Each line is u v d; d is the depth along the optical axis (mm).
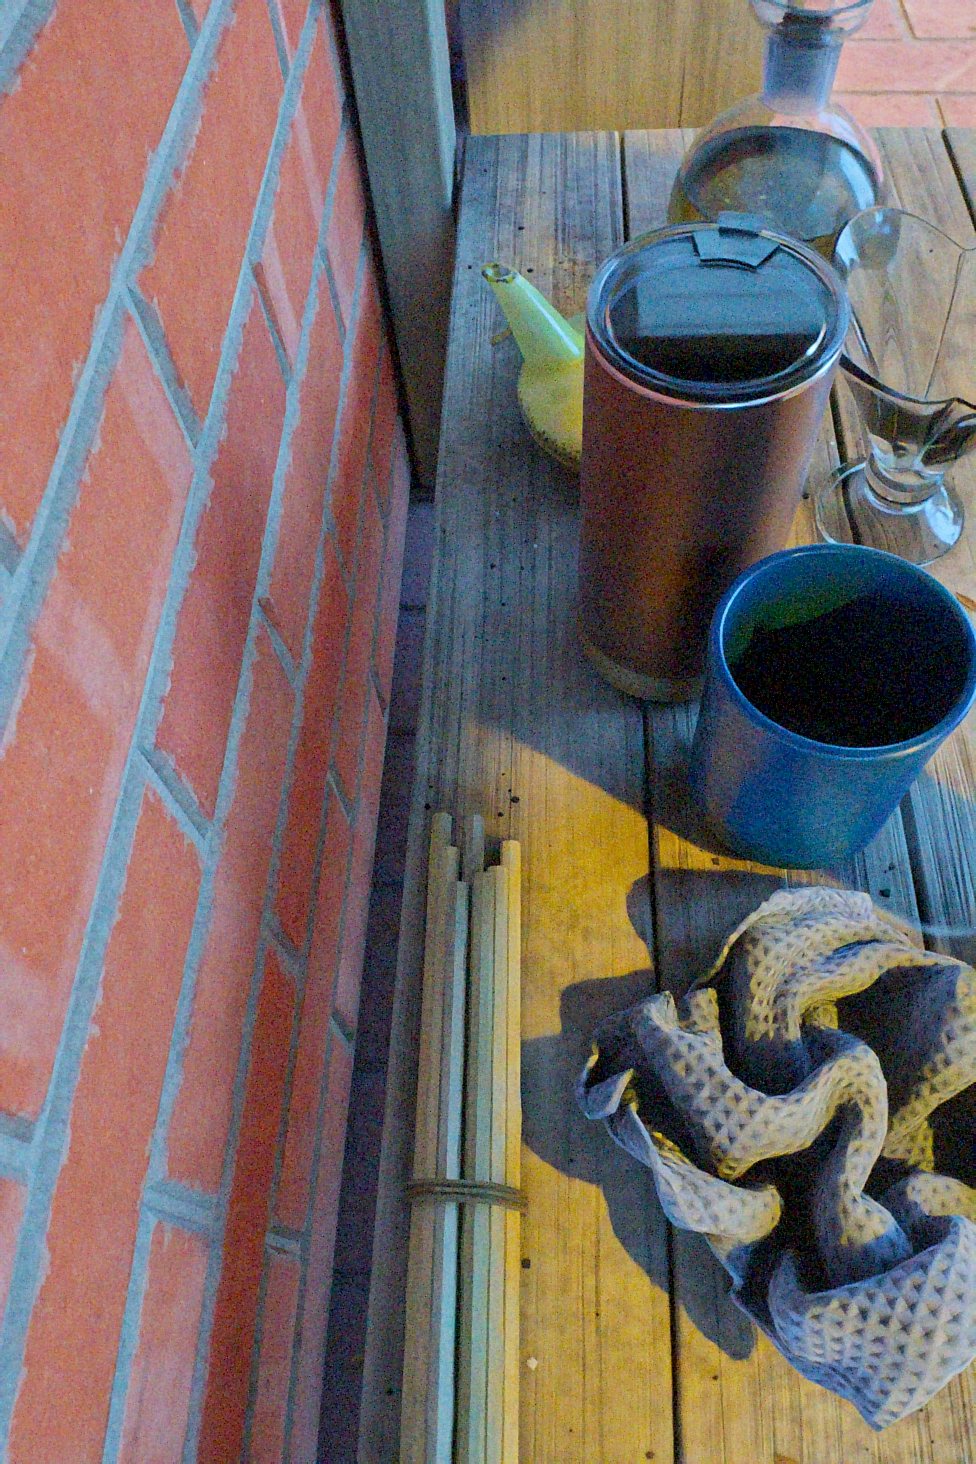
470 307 564
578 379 477
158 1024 303
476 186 617
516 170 622
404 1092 364
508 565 476
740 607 340
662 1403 313
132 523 284
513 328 477
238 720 381
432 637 459
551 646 452
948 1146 338
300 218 464
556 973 381
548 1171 348
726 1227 302
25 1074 228
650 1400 314
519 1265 335
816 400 307
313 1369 489
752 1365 316
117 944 274
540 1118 357
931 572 459
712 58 725
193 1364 329
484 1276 314
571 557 476
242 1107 382
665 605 374
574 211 599
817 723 410
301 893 465
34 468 231
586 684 442
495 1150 337
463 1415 295
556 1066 365
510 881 390
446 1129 333
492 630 459
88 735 258
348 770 567
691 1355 319
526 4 699
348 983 572
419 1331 314
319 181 500
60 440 243
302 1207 471
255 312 398
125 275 287
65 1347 242
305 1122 476
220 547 356
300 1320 469
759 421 299
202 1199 344
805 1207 325
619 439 321
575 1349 322
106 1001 268
